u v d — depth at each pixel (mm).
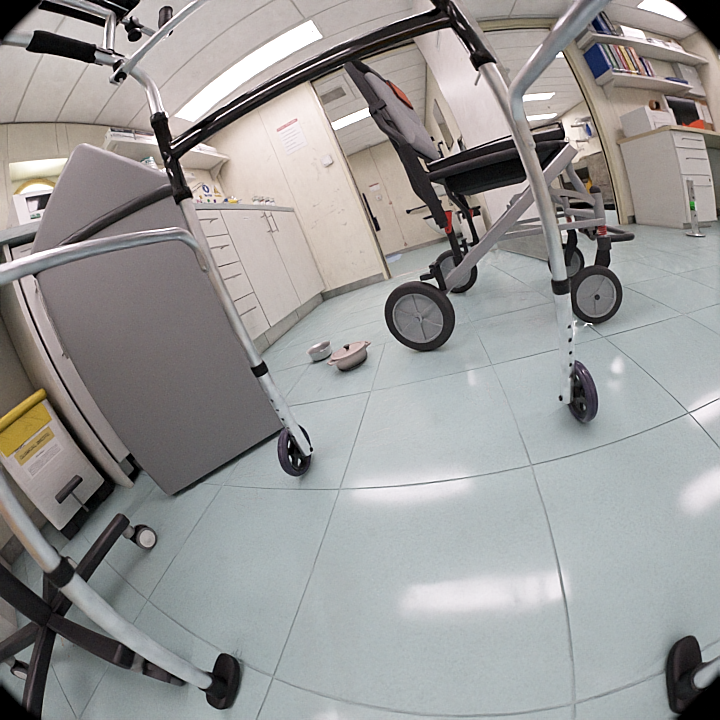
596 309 493
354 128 2846
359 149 3718
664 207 947
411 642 172
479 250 567
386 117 493
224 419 548
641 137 815
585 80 904
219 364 526
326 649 184
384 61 1468
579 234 1528
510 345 598
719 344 228
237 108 203
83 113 653
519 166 475
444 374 604
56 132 573
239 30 728
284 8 659
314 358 997
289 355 1221
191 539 383
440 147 2775
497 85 149
